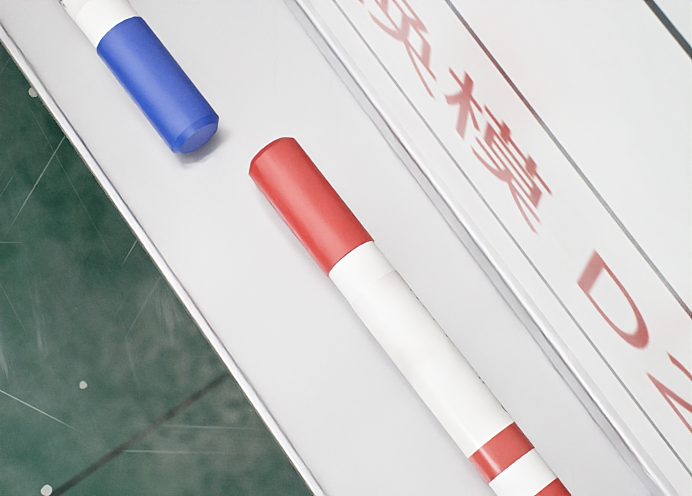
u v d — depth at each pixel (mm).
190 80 478
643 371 395
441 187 465
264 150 467
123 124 488
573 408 463
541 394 464
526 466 442
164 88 471
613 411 447
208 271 475
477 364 467
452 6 354
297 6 483
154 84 472
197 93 475
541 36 313
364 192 481
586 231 366
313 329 470
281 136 486
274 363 467
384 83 458
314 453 460
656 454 435
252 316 471
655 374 387
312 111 489
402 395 465
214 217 480
